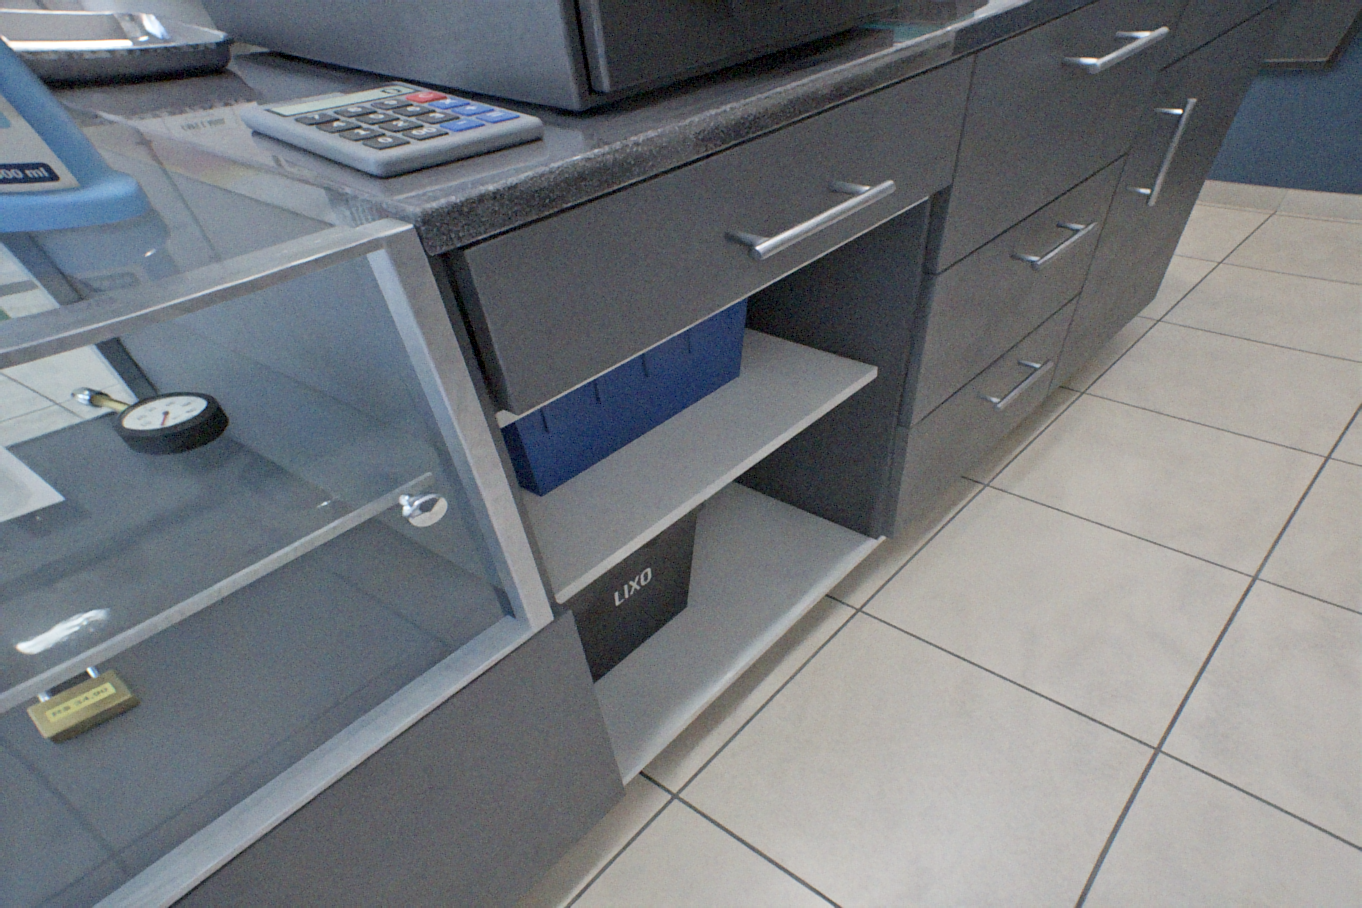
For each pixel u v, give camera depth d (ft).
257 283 1.232
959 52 2.405
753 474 4.447
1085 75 3.181
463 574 2.375
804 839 3.322
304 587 2.360
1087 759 3.563
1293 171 7.890
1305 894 3.180
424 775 2.116
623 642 3.543
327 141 1.536
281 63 2.206
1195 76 4.192
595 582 3.012
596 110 1.801
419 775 2.101
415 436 1.974
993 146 2.882
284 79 2.074
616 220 1.707
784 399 3.265
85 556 2.503
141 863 1.774
